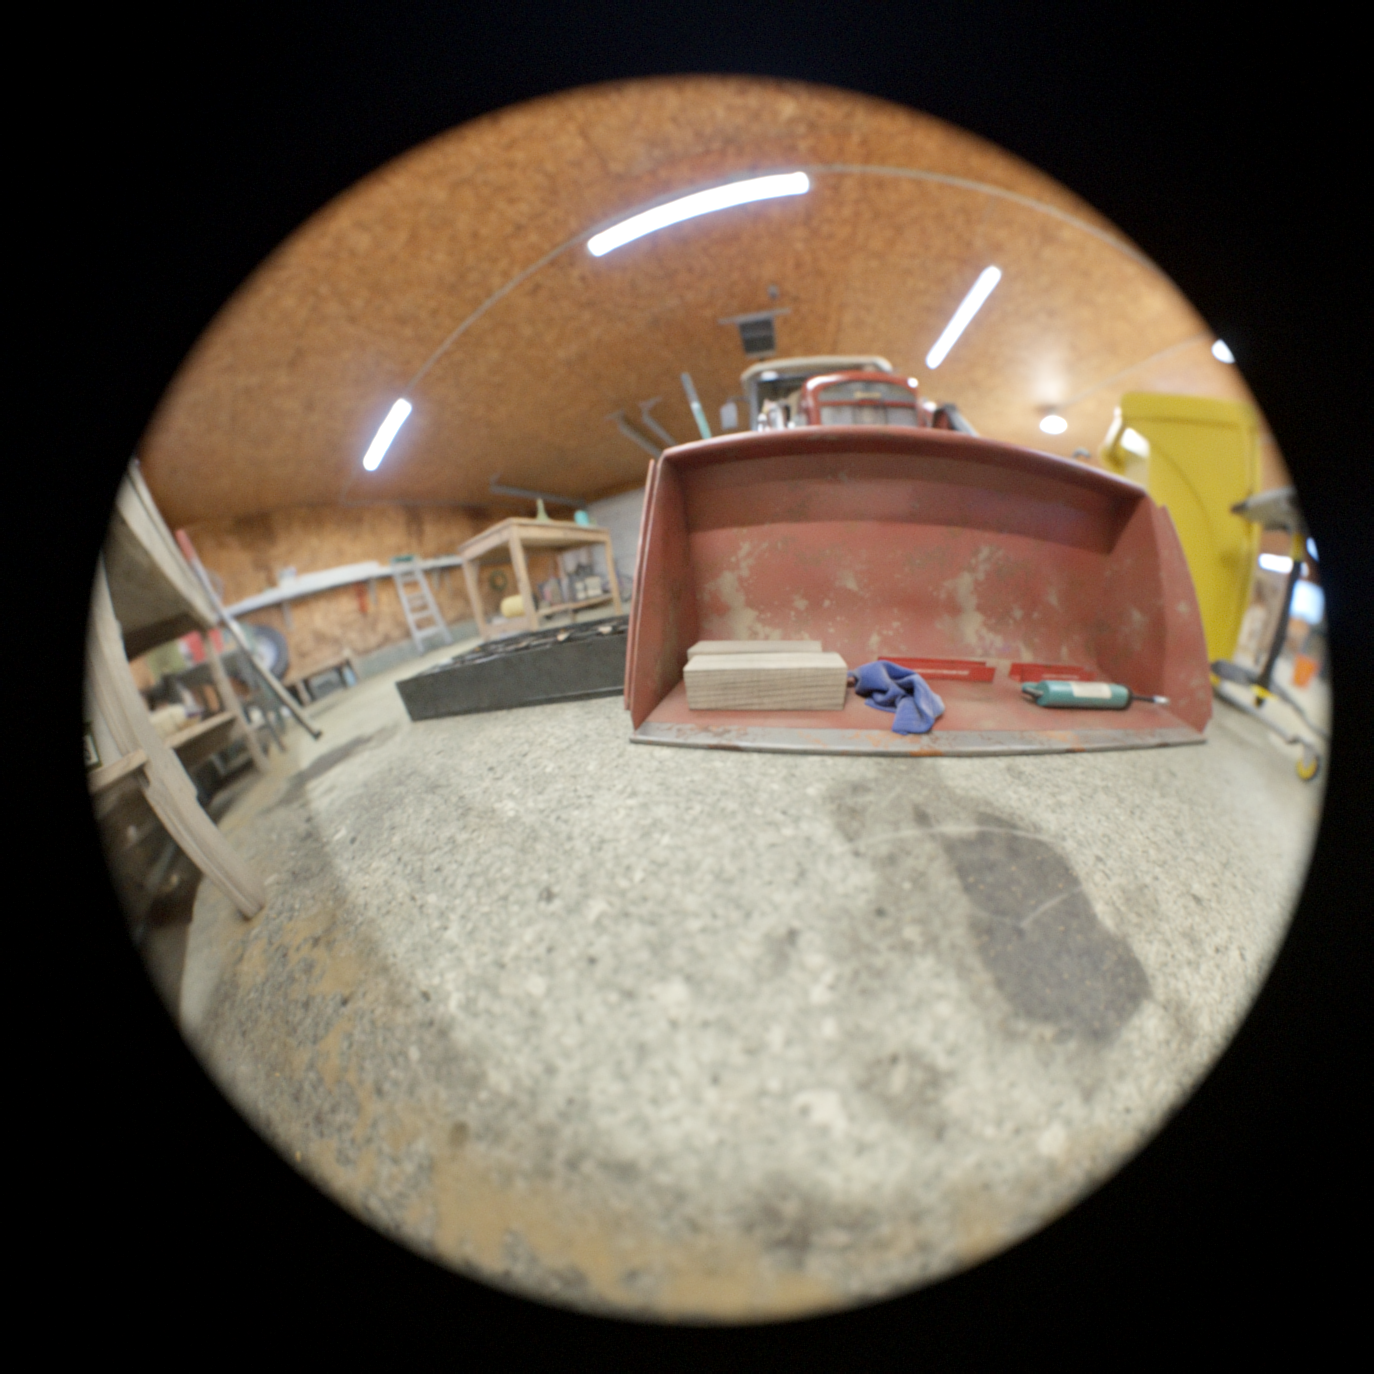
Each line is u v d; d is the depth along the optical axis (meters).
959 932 0.152
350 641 2.286
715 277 0.826
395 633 2.936
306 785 0.382
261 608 1.080
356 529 2.057
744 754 0.440
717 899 0.232
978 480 0.455
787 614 0.774
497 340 0.964
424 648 3.359
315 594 1.713
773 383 1.564
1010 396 1.332
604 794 0.382
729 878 0.252
